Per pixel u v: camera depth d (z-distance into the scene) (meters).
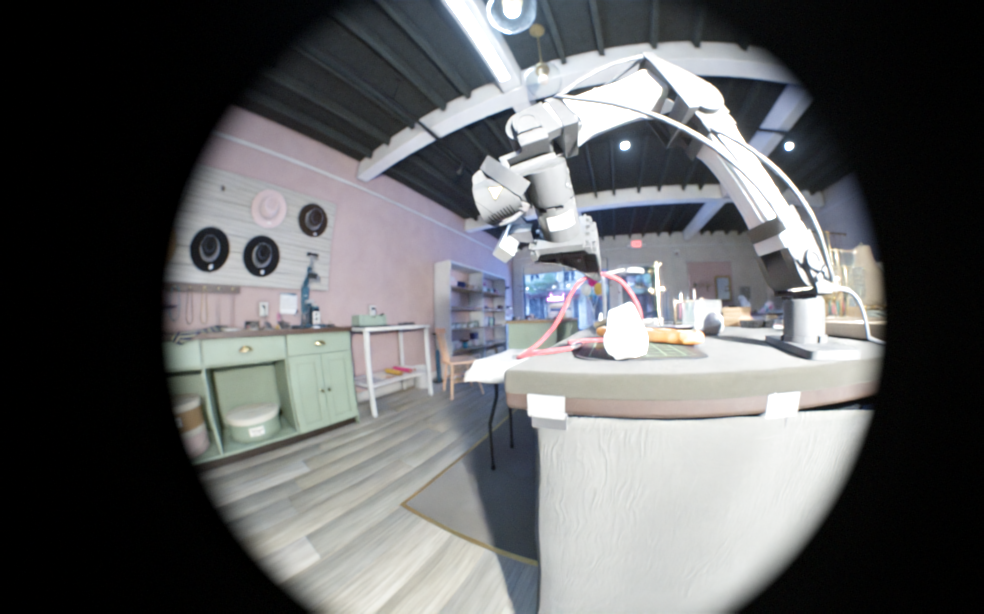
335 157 1.829
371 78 1.115
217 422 0.740
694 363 0.207
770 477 0.136
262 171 1.137
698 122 0.195
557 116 0.227
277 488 0.699
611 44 0.989
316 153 1.606
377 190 2.461
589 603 0.207
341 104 1.260
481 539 0.728
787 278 0.187
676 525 0.178
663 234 4.979
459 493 1.027
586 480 0.219
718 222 3.955
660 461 0.196
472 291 4.232
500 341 4.995
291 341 1.230
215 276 0.901
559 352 0.328
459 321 4.188
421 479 1.113
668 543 0.179
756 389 0.146
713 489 0.162
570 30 0.917
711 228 4.342
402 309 2.969
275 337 1.114
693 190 2.785
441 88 1.402
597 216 4.352
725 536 0.144
